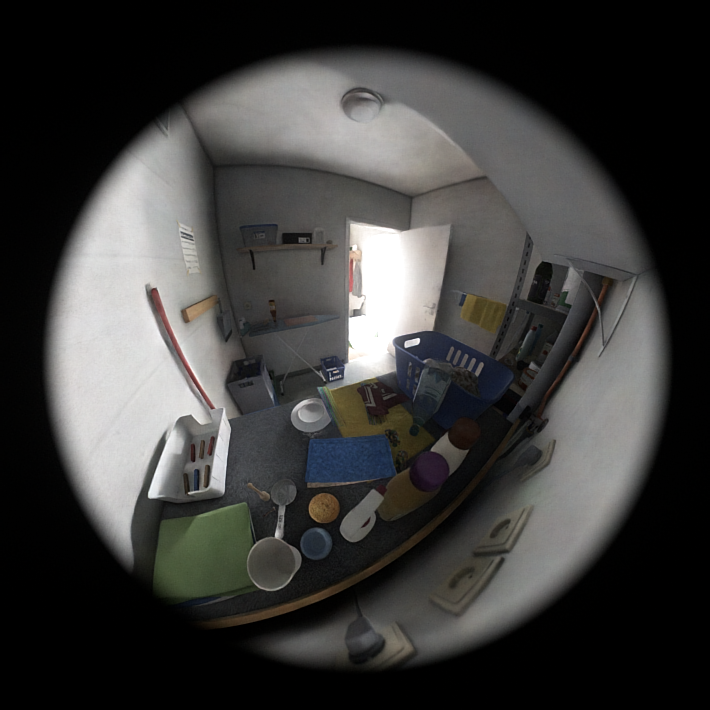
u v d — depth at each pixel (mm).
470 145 59
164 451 273
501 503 198
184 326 578
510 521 124
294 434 498
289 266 1529
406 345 2393
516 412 530
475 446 448
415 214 1725
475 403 379
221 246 1108
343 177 1243
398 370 677
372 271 3078
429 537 331
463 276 1486
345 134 650
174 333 495
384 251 4222
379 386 724
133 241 230
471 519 244
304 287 1720
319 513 279
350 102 363
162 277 408
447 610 57
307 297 1793
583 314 265
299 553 212
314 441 467
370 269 3043
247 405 1132
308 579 174
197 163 465
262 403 1196
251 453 417
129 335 256
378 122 531
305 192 1195
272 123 464
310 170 1083
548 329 886
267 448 441
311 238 1347
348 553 227
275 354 1932
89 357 129
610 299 173
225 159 663
